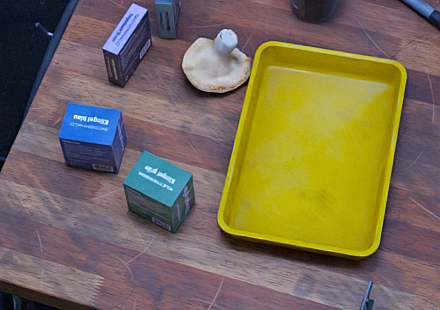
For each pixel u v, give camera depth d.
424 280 1.446
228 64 1.571
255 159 1.528
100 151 1.483
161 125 1.558
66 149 1.495
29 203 1.511
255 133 1.545
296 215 1.489
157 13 1.575
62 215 1.502
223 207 1.461
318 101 1.565
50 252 1.478
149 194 1.433
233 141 1.544
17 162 1.539
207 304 1.440
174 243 1.479
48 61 1.670
